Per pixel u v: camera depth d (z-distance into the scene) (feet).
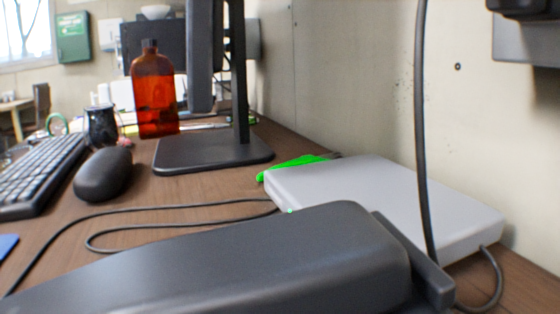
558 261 0.617
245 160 1.503
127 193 1.235
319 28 1.665
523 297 0.561
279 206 0.976
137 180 1.377
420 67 0.350
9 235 0.856
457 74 0.878
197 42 0.817
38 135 2.610
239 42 1.597
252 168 1.479
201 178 1.377
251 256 0.323
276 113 2.572
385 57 1.193
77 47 9.874
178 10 10.709
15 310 0.309
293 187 0.947
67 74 10.417
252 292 0.280
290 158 1.602
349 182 0.964
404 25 1.056
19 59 9.828
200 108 0.870
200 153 1.616
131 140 2.152
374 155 1.213
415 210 0.764
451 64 0.893
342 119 1.590
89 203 1.143
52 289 0.332
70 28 9.587
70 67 10.391
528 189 0.697
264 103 2.854
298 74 2.032
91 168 1.164
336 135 1.675
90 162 1.231
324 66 1.683
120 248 0.846
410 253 0.368
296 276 0.290
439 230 0.664
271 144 1.876
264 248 0.334
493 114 0.779
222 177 1.380
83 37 9.856
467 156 0.890
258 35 2.658
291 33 2.040
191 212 1.064
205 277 0.298
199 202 1.140
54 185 1.238
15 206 0.969
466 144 0.888
